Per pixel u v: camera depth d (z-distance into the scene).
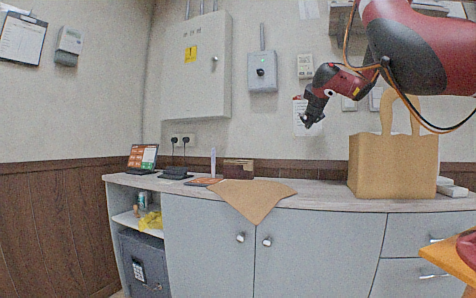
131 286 1.009
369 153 0.556
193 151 1.202
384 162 0.537
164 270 0.879
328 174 0.922
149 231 0.882
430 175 0.474
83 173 0.937
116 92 1.132
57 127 0.786
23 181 0.618
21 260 0.547
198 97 1.052
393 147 0.524
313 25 0.911
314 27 0.909
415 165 0.495
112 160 1.124
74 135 0.882
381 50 0.250
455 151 0.658
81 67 0.879
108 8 0.961
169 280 0.817
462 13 0.552
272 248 0.629
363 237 0.518
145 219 0.932
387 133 0.531
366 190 0.560
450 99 0.658
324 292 0.561
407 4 0.225
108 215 1.082
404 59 0.216
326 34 0.889
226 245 0.694
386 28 0.234
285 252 0.613
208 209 0.716
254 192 0.656
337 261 0.548
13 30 0.477
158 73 1.303
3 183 0.525
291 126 0.982
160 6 1.307
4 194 0.525
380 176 0.544
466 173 0.632
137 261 0.943
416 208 0.453
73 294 0.763
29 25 0.542
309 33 0.922
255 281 0.655
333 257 0.553
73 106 0.864
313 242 0.578
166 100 1.137
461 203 0.388
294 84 0.968
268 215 0.633
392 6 0.228
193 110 1.065
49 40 0.672
